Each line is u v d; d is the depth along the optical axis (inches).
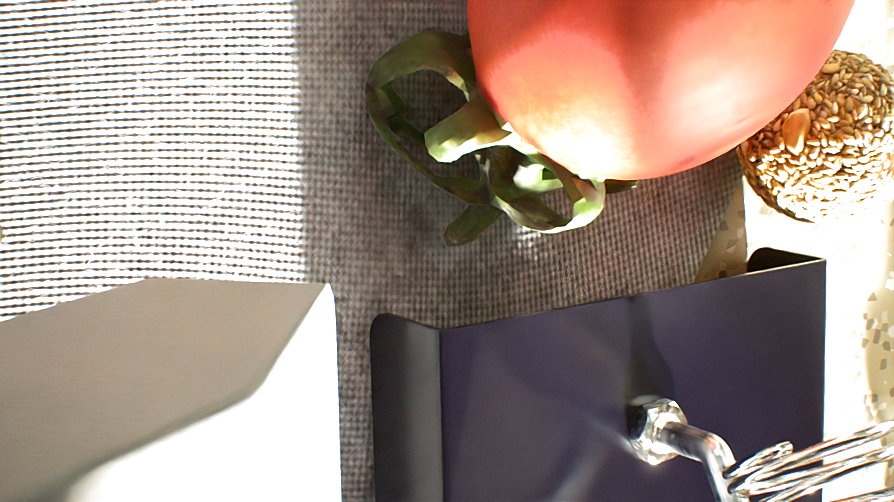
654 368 11.34
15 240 9.78
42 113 9.77
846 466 9.81
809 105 11.64
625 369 11.19
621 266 12.18
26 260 9.84
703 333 11.55
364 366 11.18
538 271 11.81
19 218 9.78
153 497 2.84
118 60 9.96
